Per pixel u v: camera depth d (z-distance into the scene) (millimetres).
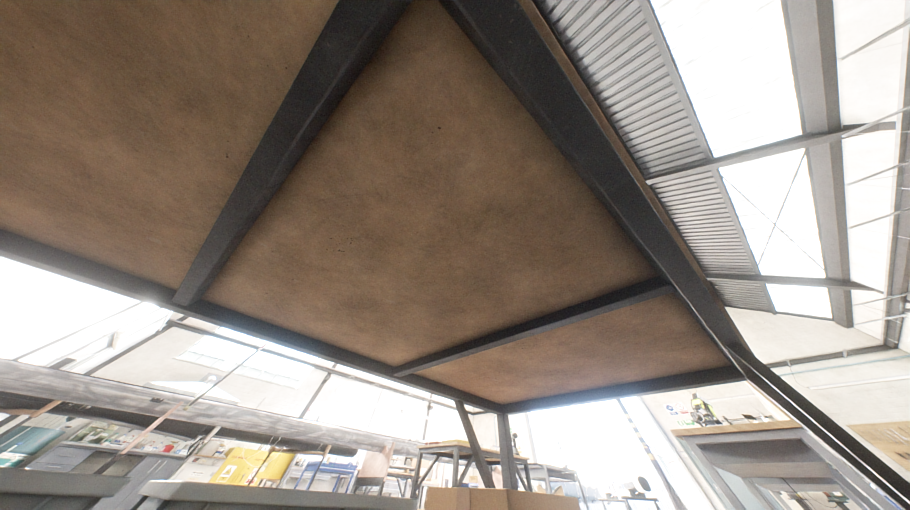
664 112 3349
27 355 2387
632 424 4960
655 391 855
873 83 2138
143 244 516
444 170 370
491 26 225
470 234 455
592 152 300
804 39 2181
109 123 345
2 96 327
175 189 416
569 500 654
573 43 3144
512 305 608
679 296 517
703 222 4689
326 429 2636
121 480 246
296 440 2879
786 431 1152
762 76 2610
